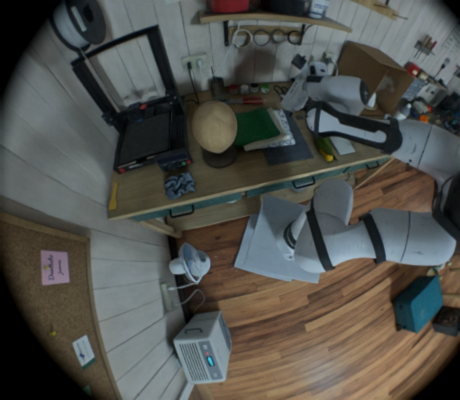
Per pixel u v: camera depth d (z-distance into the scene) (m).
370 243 0.258
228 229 1.301
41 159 0.242
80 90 0.392
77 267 0.299
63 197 0.319
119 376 0.227
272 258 0.652
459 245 1.082
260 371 0.803
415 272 1.119
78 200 0.385
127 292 0.497
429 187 1.580
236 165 0.623
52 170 0.283
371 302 1.036
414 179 1.614
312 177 0.709
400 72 0.632
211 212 1.181
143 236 0.796
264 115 0.695
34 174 0.217
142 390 0.258
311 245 0.322
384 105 0.853
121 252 0.561
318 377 0.756
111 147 0.633
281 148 0.660
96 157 0.514
